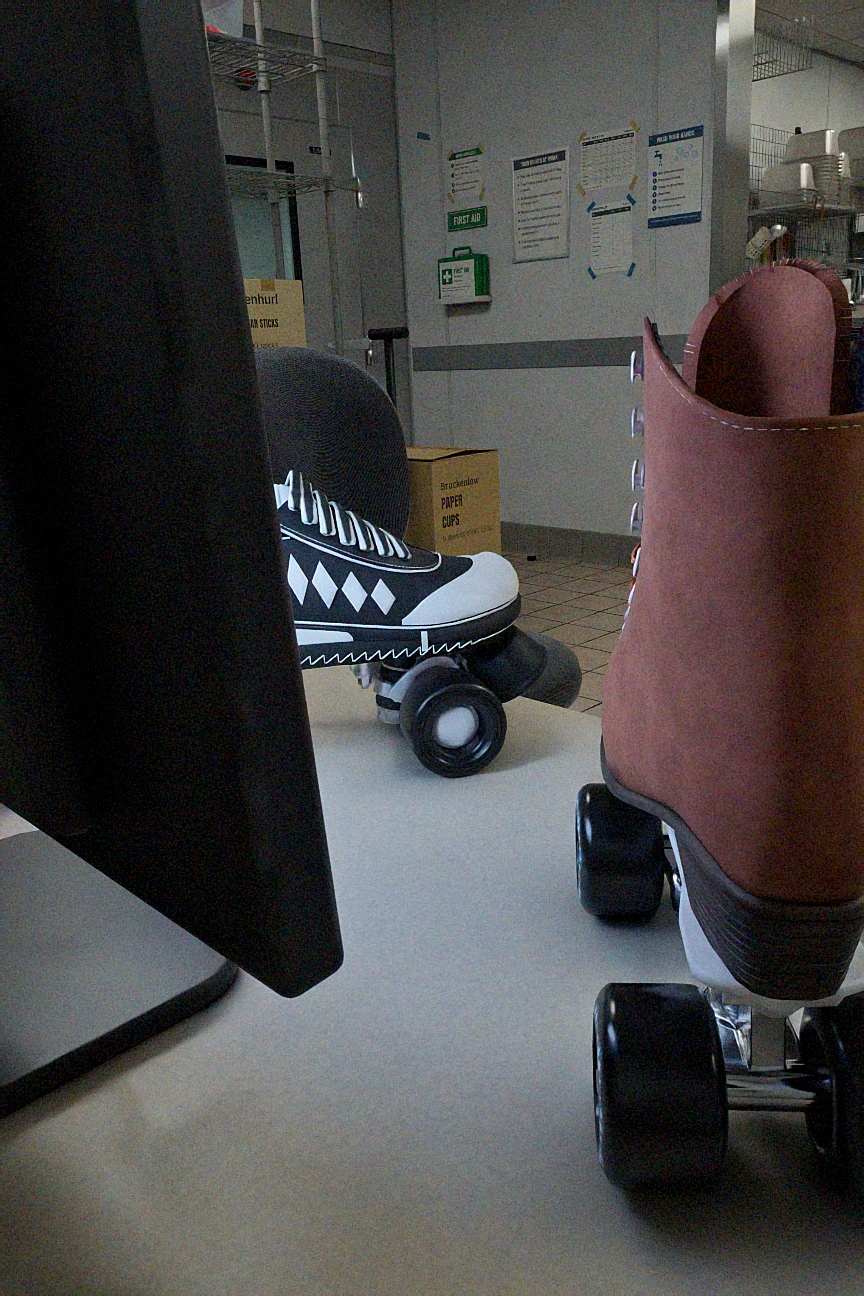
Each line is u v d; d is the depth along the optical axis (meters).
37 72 0.214
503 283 4.783
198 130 0.204
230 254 0.214
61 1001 0.419
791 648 0.261
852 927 0.268
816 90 6.575
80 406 0.246
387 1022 0.414
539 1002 0.422
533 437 4.868
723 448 0.268
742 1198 0.322
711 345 0.346
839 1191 0.312
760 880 0.265
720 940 0.297
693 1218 0.315
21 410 0.270
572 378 4.626
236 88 4.396
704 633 0.281
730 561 0.270
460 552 3.168
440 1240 0.312
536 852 0.546
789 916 0.267
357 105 4.854
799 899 0.266
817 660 0.260
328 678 0.855
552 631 3.679
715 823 0.279
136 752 0.284
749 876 0.268
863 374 0.314
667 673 0.310
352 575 0.614
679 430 0.281
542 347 4.699
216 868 0.269
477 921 0.484
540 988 0.431
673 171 4.037
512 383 4.884
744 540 0.266
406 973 0.446
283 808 0.250
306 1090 0.378
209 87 0.205
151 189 0.201
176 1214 0.326
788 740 0.259
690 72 3.901
